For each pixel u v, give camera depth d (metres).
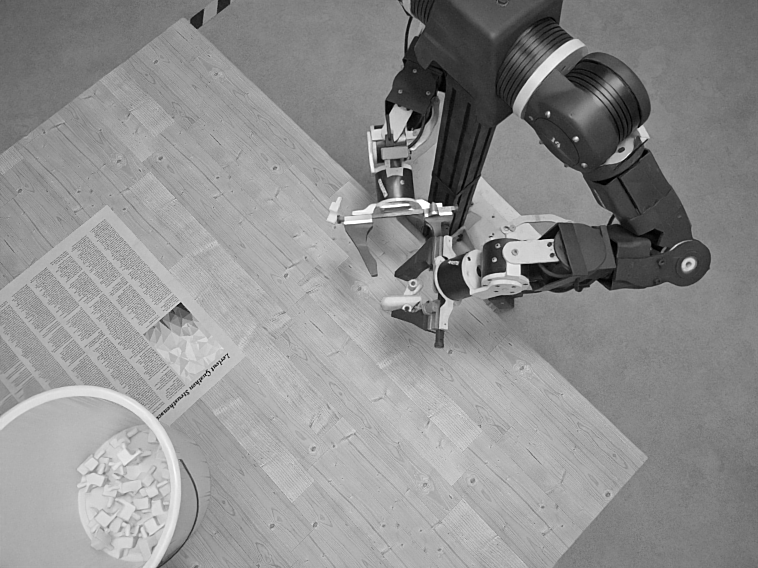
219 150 1.181
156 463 1.019
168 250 1.125
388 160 0.875
